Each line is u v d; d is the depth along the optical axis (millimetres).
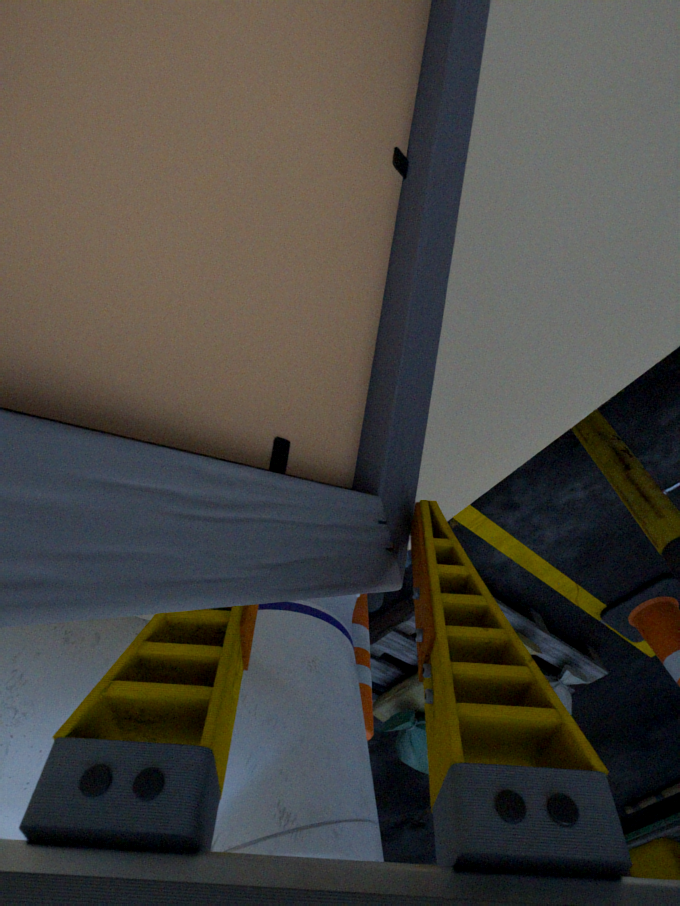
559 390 490
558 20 330
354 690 437
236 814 328
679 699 2403
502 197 387
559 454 1486
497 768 90
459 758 91
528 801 87
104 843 85
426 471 529
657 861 3020
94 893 72
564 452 1484
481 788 88
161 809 83
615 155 378
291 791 341
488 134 362
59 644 321
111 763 87
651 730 2557
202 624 111
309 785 348
